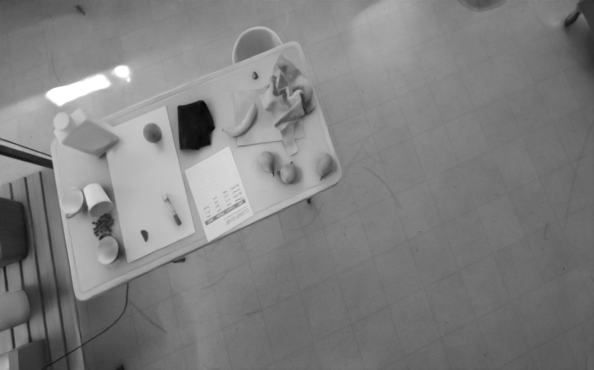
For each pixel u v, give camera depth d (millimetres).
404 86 1823
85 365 1299
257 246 1635
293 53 1025
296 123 977
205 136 946
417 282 1626
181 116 939
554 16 1939
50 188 1418
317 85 1807
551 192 1735
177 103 982
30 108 1732
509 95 1833
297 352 1549
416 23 1900
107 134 895
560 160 1770
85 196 867
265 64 1015
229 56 1824
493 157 1761
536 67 1871
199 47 1828
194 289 1587
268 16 1878
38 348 1269
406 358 1559
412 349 1567
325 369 1539
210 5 1880
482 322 1600
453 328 1591
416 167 1737
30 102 1738
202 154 955
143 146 951
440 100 1814
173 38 1834
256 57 1018
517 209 1712
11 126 1710
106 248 879
